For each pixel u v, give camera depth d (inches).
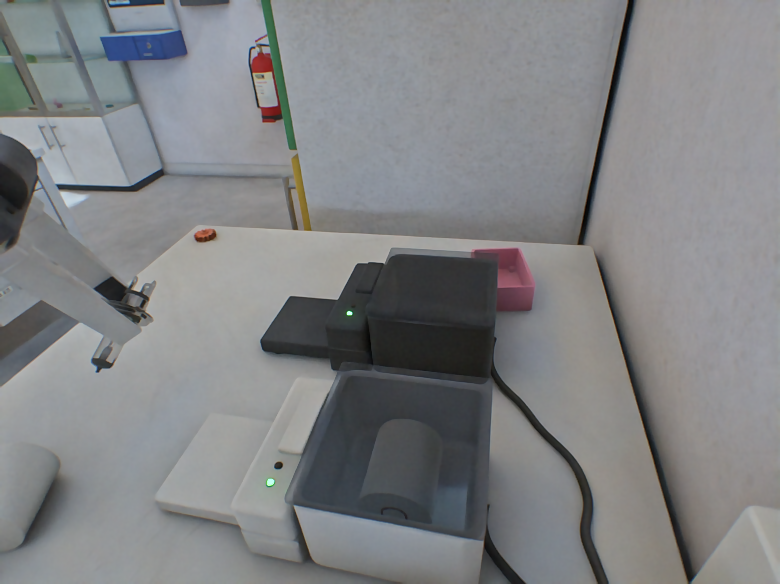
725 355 10.77
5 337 78.45
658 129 16.53
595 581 10.96
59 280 12.92
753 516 6.62
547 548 11.64
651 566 11.16
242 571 11.62
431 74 24.34
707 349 11.65
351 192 29.46
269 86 113.65
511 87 23.86
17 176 11.54
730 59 11.68
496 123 25.06
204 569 11.72
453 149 26.40
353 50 24.49
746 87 10.80
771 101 9.76
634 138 19.37
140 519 12.93
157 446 14.96
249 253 25.28
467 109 24.97
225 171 137.33
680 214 13.99
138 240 105.97
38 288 12.78
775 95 9.63
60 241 14.58
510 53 22.97
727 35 11.94
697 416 11.90
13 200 11.78
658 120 16.61
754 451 9.37
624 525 12.00
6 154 11.65
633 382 17.03
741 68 11.10
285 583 11.33
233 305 21.27
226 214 115.06
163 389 17.07
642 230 17.39
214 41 116.15
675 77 15.31
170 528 12.66
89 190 134.93
